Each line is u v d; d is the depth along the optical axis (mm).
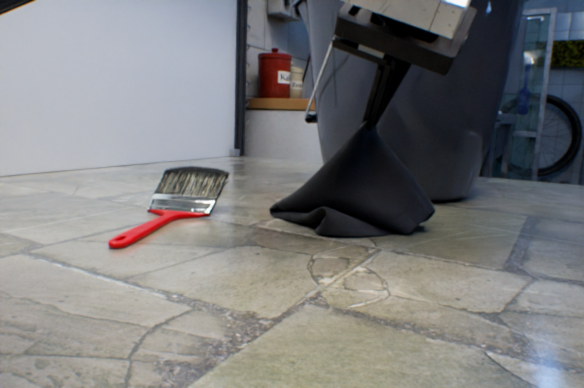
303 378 190
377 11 316
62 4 759
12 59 701
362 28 381
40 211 478
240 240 394
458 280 314
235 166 956
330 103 616
